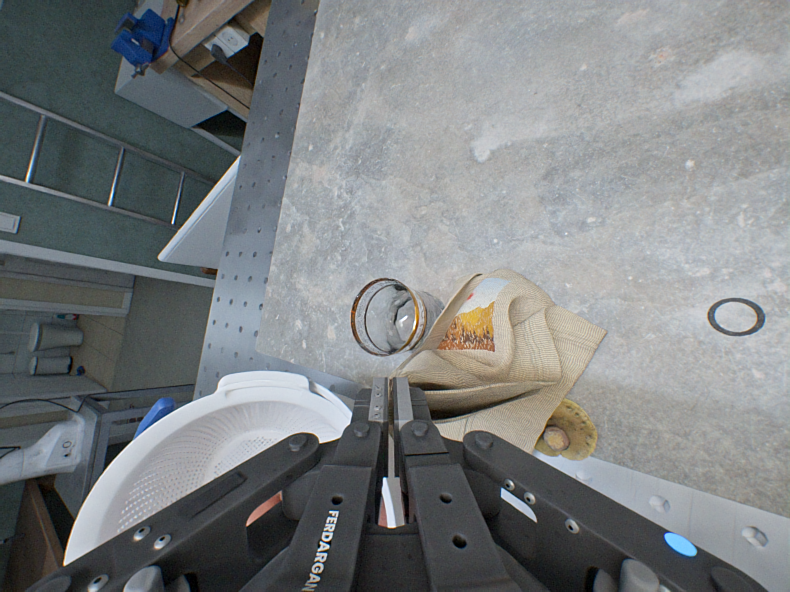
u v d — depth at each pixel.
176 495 0.290
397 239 0.393
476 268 0.330
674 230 0.245
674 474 0.225
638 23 0.279
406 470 0.076
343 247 0.444
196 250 1.027
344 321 0.422
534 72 0.326
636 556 0.052
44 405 2.857
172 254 0.994
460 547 0.052
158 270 1.805
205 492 0.067
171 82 1.385
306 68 0.565
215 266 1.152
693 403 0.225
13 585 1.279
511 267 0.310
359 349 0.401
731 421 0.213
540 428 0.247
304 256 0.488
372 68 0.465
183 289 2.659
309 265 0.478
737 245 0.224
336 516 0.055
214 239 1.016
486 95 0.353
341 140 0.480
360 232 0.430
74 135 1.460
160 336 2.779
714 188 0.235
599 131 0.284
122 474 0.221
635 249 0.257
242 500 0.065
